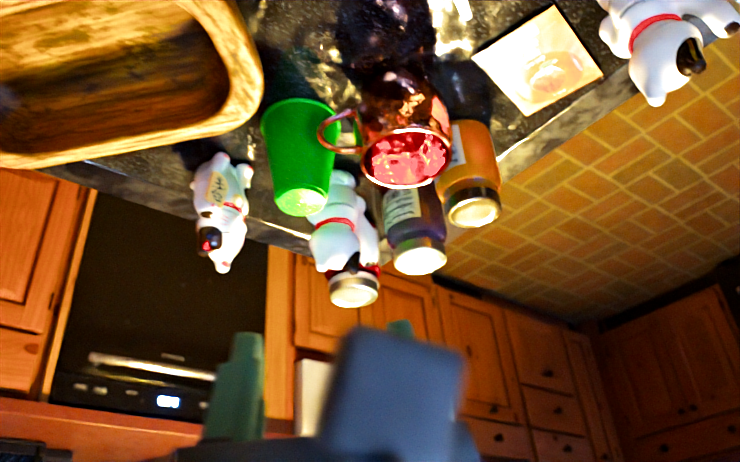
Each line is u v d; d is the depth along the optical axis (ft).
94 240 5.804
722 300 9.412
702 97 6.435
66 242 5.702
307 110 1.977
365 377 0.353
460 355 0.368
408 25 1.779
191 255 6.400
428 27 1.790
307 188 1.853
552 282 9.849
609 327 11.115
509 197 7.753
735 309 9.041
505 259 9.111
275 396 6.286
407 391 0.354
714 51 5.896
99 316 5.471
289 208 1.929
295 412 6.317
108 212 6.046
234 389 0.756
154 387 5.457
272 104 2.008
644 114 6.606
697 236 8.904
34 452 5.182
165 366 5.416
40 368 5.017
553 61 1.897
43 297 5.257
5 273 5.152
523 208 7.987
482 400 8.222
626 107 6.495
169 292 6.026
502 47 1.846
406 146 2.031
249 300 6.576
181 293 6.104
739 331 8.896
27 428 4.939
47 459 5.391
